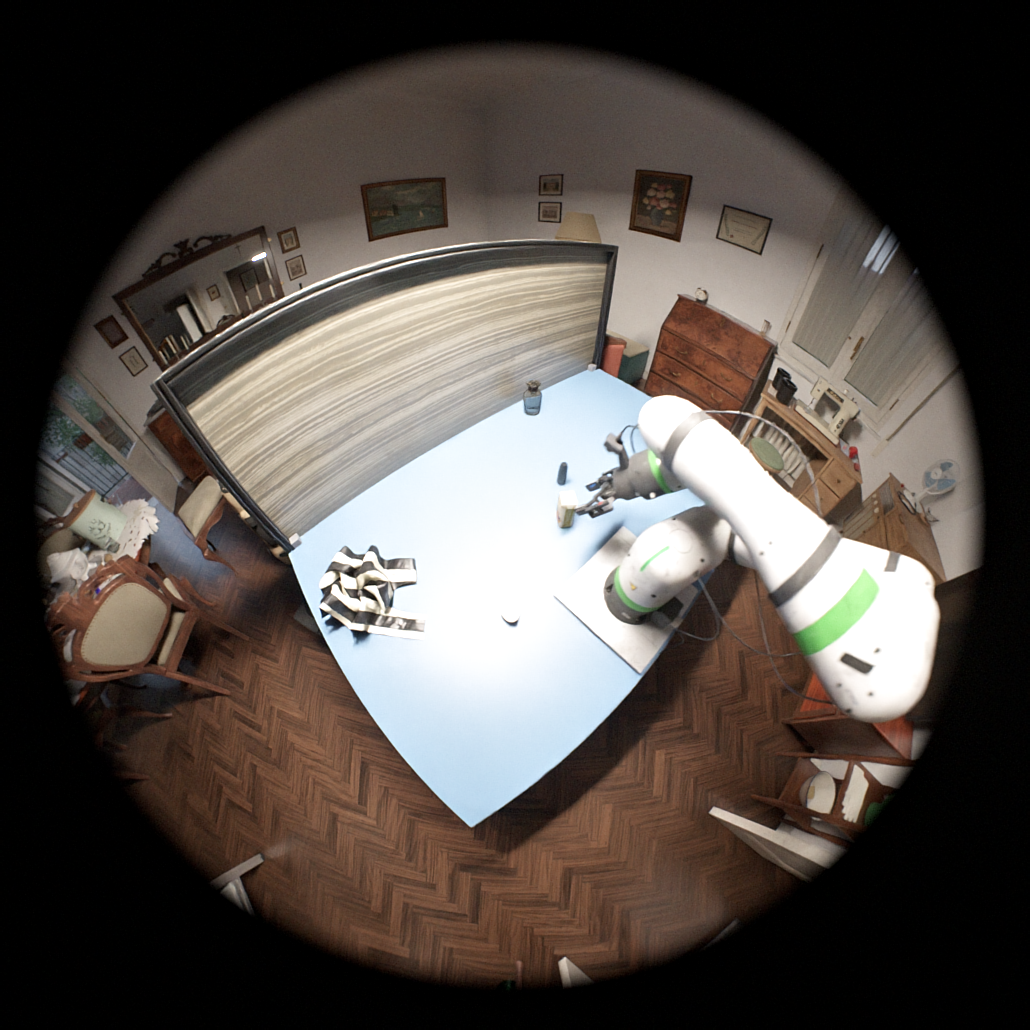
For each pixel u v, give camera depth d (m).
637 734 1.050
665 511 0.832
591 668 0.594
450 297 0.643
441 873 0.637
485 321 0.771
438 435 0.958
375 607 0.644
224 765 0.751
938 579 0.532
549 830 0.793
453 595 0.695
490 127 1.449
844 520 1.490
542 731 0.517
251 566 1.506
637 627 0.629
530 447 0.976
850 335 0.886
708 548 0.470
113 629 0.415
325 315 0.465
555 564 0.742
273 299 1.759
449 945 0.401
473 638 0.637
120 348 0.890
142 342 1.023
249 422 0.479
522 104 1.107
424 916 0.484
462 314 0.705
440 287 0.603
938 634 0.380
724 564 1.534
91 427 0.797
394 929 0.424
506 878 0.635
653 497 0.546
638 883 0.564
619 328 2.551
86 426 0.753
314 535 0.784
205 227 0.878
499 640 0.635
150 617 0.596
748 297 1.376
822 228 0.638
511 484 0.886
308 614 1.058
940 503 0.685
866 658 0.125
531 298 0.810
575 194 1.706
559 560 0.748
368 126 1.015
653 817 0.776
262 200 1.035
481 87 0.943
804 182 0.537
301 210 1.329
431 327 0.674
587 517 0.821
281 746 0.914
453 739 0.504
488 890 0.592
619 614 0.629
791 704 0.968
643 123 0.837
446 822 0.812
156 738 0.690
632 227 1.644
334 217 1.589
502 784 0.446
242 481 0.538
